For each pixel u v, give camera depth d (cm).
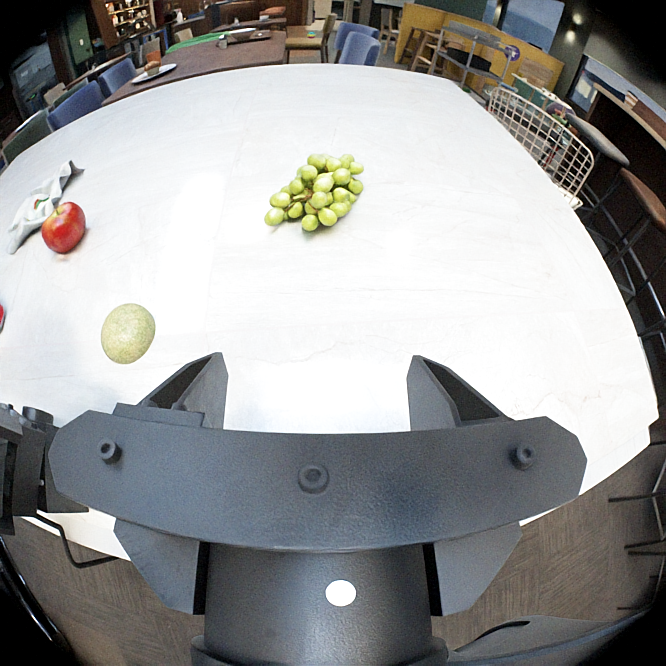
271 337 29.0
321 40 201.1
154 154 43.7
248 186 38.7
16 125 177.1
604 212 141.0
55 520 17.5
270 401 26.3
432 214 38.4
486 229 38.2
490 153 50.1
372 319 30.5
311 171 31.3
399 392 27.4
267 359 28.0
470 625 62.4
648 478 83.2
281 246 33.9
